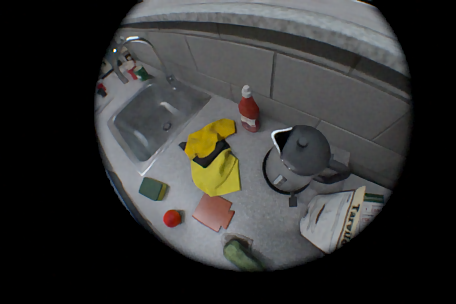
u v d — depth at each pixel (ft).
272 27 0.855
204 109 2.012
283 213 1.176
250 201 1.262
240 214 1.185
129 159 1.499
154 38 1.954
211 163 1.475
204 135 1.674
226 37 1.262
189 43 1.611
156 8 1.676
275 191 1.266
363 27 0.766
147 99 2.534
